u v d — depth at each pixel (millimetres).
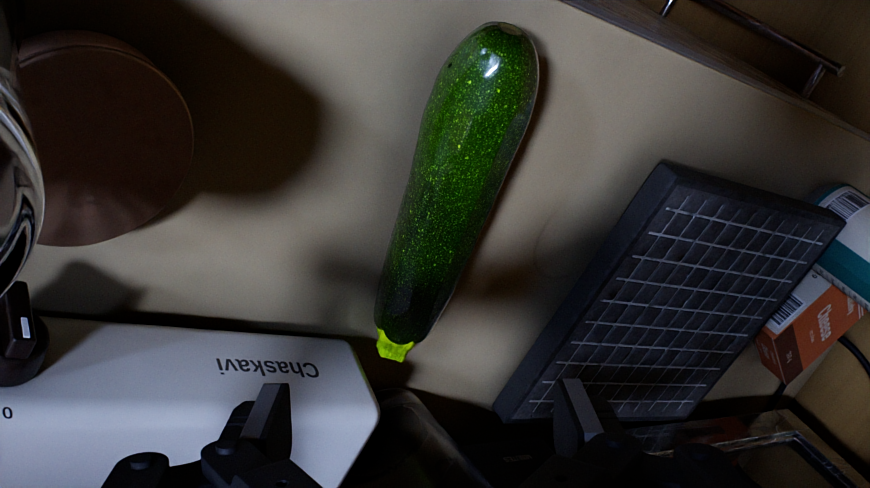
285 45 335
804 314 675
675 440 636
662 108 482
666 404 646
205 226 365
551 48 410
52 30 285
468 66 345
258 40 327
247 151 354
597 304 517
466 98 348
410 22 359
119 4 292
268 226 383
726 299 584
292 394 378
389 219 420
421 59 373
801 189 623
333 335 448
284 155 365
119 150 300
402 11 354
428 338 492
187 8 306
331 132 371
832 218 580
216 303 393
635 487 195
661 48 452
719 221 520
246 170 359
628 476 192
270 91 343
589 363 558
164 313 381
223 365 366
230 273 387
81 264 344
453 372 525
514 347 545
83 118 286
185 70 319
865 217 597
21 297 295
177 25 307
